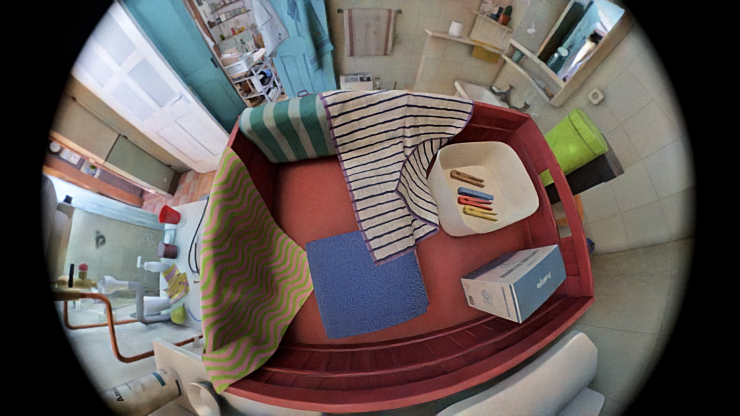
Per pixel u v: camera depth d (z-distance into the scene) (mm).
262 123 169
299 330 197
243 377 89
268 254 211
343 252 200
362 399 86
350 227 250
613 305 125
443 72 958
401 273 191
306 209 258
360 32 970
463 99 187
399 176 209
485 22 745
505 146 232
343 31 994
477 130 247
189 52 664
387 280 187
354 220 254
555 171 169
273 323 169
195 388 89
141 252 686
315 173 279
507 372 167
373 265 194
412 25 965
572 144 163
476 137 267
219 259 126
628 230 248
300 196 265
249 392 75
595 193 429
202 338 308
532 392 66
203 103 1222
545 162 186
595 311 157
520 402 64
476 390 158
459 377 92
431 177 249
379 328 177
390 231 210
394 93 180
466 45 723
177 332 308
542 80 568
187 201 1470
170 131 870
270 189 256
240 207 166
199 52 721
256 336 139
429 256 238
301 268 227
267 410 106
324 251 202
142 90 424
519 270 140
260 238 205
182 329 344
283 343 184
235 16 1474
